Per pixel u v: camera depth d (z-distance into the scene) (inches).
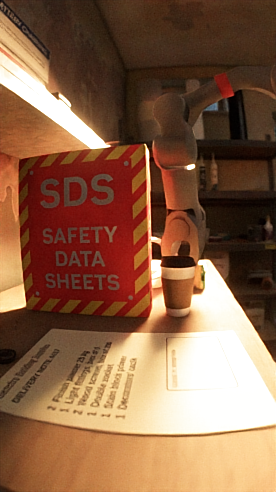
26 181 18.41
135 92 86.80
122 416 7.86
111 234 17.81
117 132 75.76
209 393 8.93
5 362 10.98
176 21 56.92
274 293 68.67
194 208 19.12
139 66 83.54
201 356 11.99
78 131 19.81
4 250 25.67
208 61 78.23
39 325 16.40
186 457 5.86
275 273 84.69
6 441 6.07
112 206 17.62
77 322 17.18
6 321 16.72
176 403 8.50
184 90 90.02
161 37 65.32
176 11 52.36
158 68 84.36
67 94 39.61
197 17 54.32
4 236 25.70
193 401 8.53
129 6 50.46
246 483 4.49
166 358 12.04
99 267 18.16
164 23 58.12
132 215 17.48
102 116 60.19
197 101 16.19
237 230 85.77
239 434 6.51
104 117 61.90
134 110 87.59
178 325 16.36
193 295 22.99
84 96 47.51
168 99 16.36
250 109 80.51
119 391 9.40
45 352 12.53
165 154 17.34
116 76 73.13
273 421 6.69
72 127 18.58
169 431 7.01
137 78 86.08
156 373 10.72
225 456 5.67
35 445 6.15
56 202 18.19
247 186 83.73
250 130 81.43
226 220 86.11
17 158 27.50
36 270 18.95
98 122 57.25
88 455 6.00
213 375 10.19
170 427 7.20
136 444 6.54
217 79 15.14
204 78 82.39
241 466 5.15
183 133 16.60
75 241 18.25
